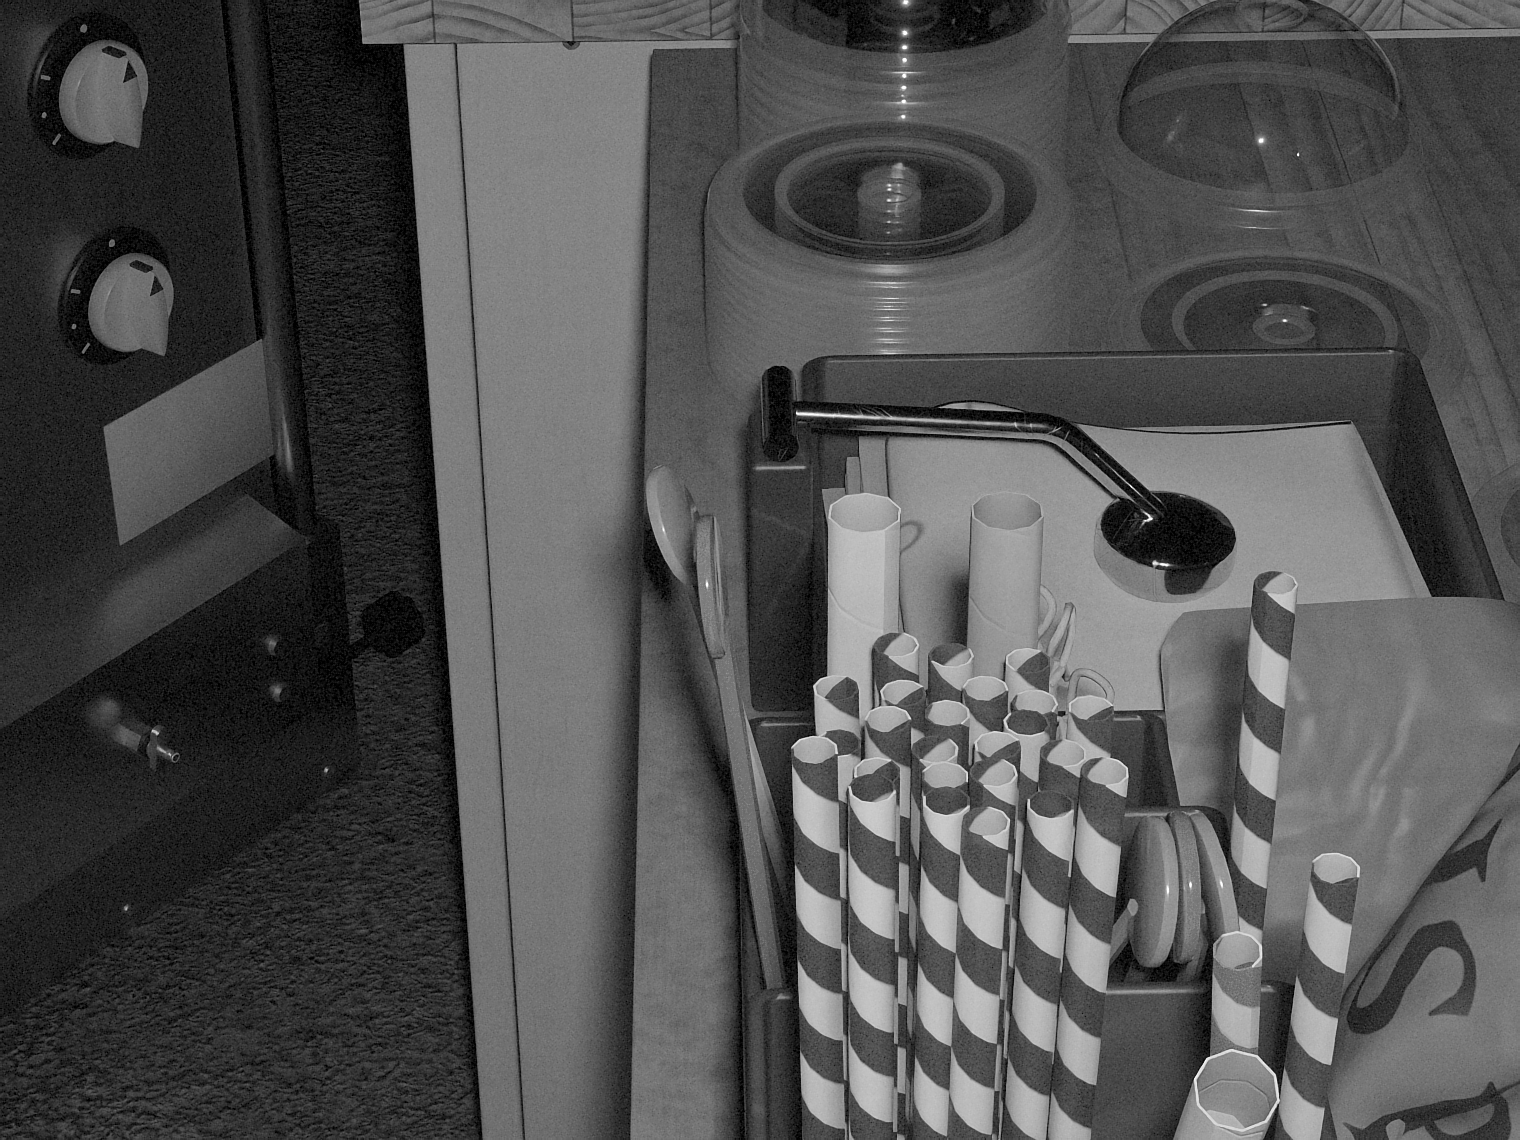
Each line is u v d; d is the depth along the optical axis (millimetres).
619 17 1135
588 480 1262
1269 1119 384
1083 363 816
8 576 1729
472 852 1368
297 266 2517
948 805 415
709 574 496
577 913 1381
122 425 1758
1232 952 402
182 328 1770
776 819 582
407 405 2349
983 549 446
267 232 1779
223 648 1820
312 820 1961
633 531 1276
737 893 716
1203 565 745
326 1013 1821
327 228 2566
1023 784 428
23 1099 1767
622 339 1228
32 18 1610
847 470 812
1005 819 410
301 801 1966
